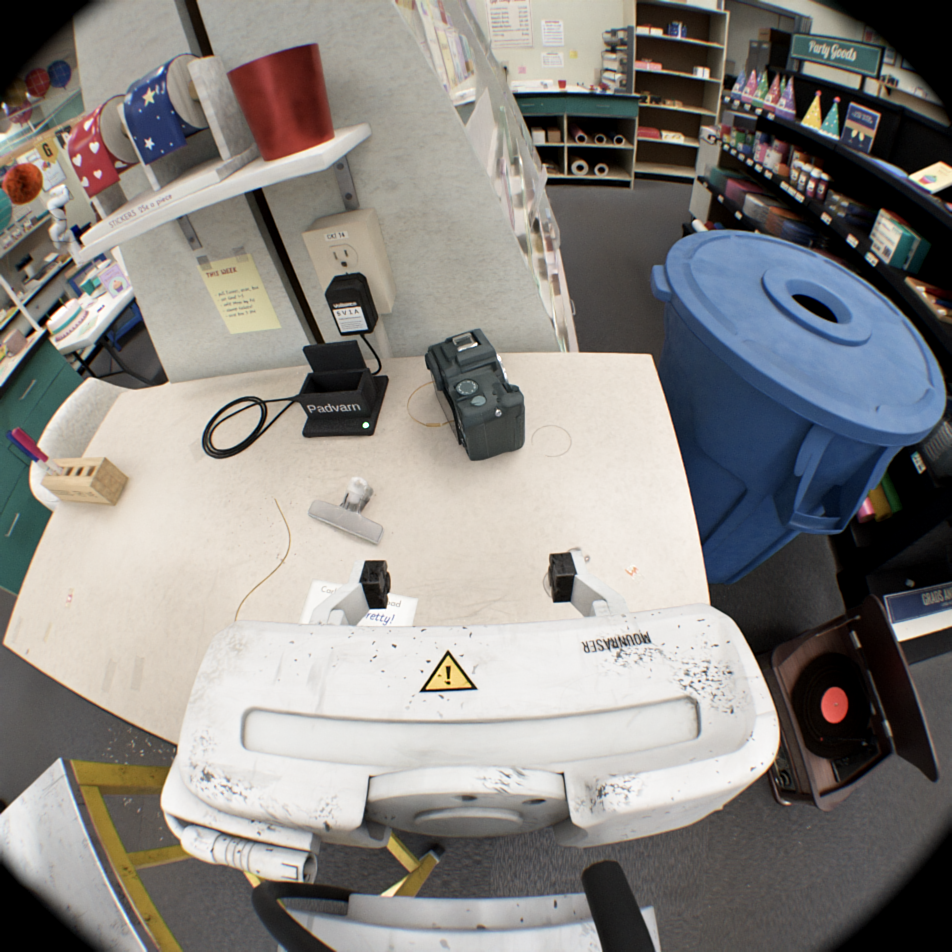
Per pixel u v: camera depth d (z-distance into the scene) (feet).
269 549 1.273
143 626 1.144
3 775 2.788
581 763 0.306
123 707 0.975
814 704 2.467
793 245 2.548
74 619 1.170
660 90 8.792
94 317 4.479
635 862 2.474
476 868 2.641
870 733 2.171
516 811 0.297
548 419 1.440
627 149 9.679
